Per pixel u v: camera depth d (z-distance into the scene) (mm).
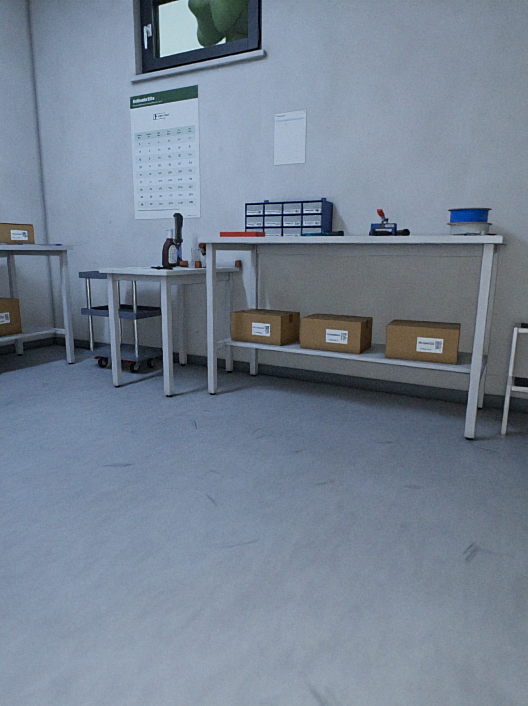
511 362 2365
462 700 915
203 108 3173
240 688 936
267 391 2911
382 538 1430
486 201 2498
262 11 2873
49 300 4175
